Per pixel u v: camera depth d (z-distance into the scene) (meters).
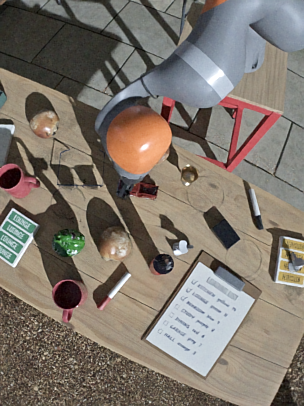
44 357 1.455
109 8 2.050
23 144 0.929
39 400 1.398
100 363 1.476
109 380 1.452
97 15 2.024
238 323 0.834
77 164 0.924
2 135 0.915
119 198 0.907
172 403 1.442
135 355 0.800
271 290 0.869
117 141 0.550
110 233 0.823
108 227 0.883
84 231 0.876
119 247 0.812
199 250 0.885
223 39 0.467
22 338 1.472
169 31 2.020
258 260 0.889
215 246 0.891
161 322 0.822
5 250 0.830
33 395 1.402
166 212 0.906
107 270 0.853
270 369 0.810
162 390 1.455
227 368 0.805
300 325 0.847
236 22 0.456
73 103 0.976
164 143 0.558
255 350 0.822
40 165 0.915
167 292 0.850
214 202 0.923
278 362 0.816
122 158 0.570
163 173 0.935
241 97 1.021
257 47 0.952
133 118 0.542
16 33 1.946
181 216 0.906
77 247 0.819
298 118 1.913
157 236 0.887
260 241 0.909
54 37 1.950
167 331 0.817
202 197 0.925
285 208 0.935
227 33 0.463
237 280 0.854
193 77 0.496
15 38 1.933
